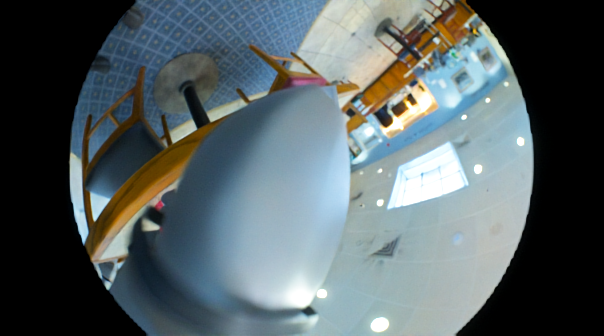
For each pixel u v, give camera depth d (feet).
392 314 1.603
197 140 0.373
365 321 1.956
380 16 2.247
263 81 3.337
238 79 2.630
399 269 3.370
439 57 1.835
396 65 9.244
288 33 2.116
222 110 3.185
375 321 1.721
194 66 1.411
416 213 5.288
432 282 1.607
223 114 3.360
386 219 7.038
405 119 13.343
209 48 1.364
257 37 1.811
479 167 2.542
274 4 1.163
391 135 15.009
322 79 2.406
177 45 0.832
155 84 1.005
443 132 7.732
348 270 5.456
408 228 4.975
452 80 5.181
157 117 1.546
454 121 6.696
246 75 2.691
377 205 9.153
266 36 1.908
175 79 1.287
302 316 3.588
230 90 2.768
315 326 2.677
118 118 0.610
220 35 1.266
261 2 1.009
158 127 1.728
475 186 2.384
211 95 2.430
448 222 2.990
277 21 1.631
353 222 9.646
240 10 0.990
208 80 1.940
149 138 0.701
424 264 2.577
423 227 4.173
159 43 0.528
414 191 9.458
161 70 0.923
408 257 3.545
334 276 5.621
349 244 7.567
